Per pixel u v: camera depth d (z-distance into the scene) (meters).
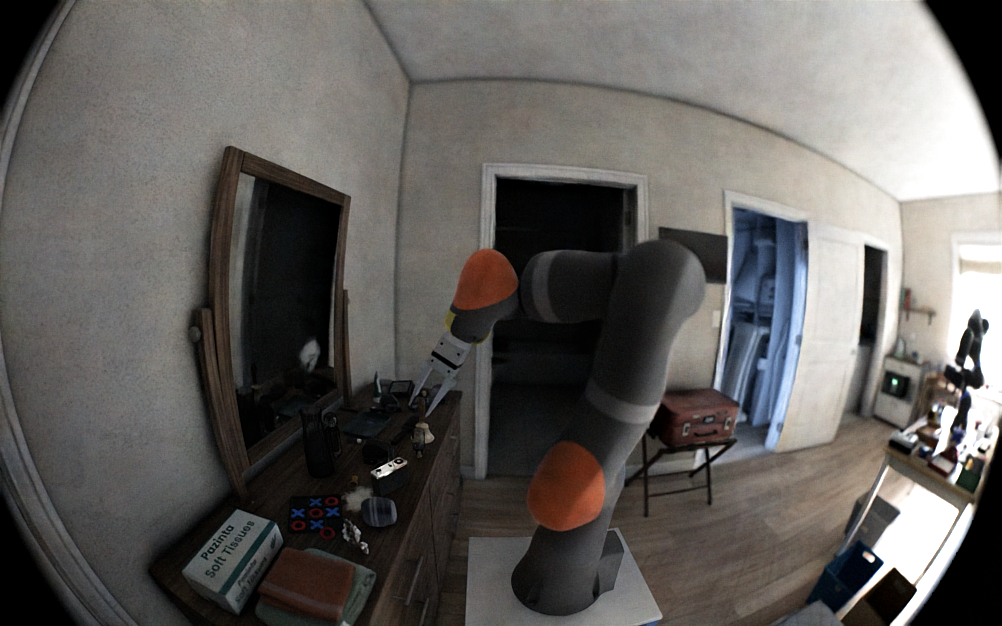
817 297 1.759
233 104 0.549
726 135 1.773
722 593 0.834
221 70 0.464
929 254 1.153
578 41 1.358
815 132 1.430
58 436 0.135
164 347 0.442
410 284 2.000
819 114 1.198
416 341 2.030
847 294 1.654
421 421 1.058
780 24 0.692
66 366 0.185
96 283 0.264
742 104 1.536
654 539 1.365
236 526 0.412
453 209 1.943
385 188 1.723
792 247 2.298
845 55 0.580
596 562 0.548
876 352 1.851
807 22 0.570
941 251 0.940
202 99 0.442
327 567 0.399
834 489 1.169
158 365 0.420
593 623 0.468
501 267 0.691
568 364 4.119
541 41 1.401
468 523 1.622
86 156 0.190
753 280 2.897
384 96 1.508
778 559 0.878
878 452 1.234
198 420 0.520
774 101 1.335
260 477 0.680
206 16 0.334
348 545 0.527
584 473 0.478
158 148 0.364
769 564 0.877
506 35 1.367
